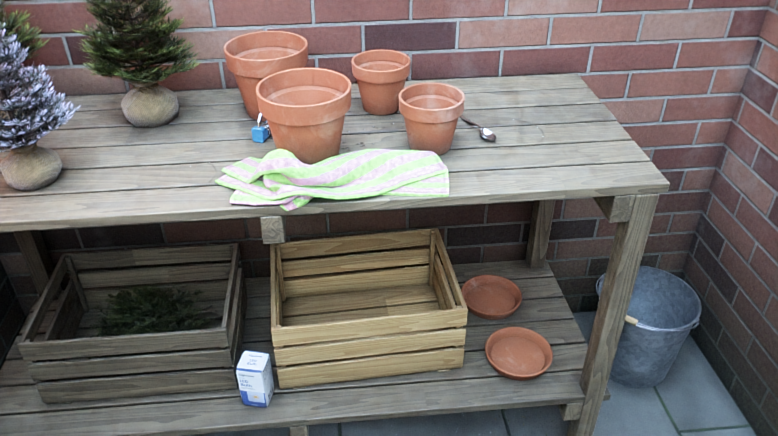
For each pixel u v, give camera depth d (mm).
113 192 1190
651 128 1764
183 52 1396
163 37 1409
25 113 1192
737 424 1774
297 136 1179
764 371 1697
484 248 1946
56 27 1468
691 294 1834
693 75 1685
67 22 1464
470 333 1700
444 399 1526
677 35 1619
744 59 1673
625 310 1374
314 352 1491
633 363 1815
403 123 1405
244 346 1668
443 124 1235
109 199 1171
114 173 1244
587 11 1562
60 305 1619
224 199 1168
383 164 1207
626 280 1326
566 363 1614
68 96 1562
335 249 1726
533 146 1318
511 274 1892
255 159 1258
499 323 1733
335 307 1766
